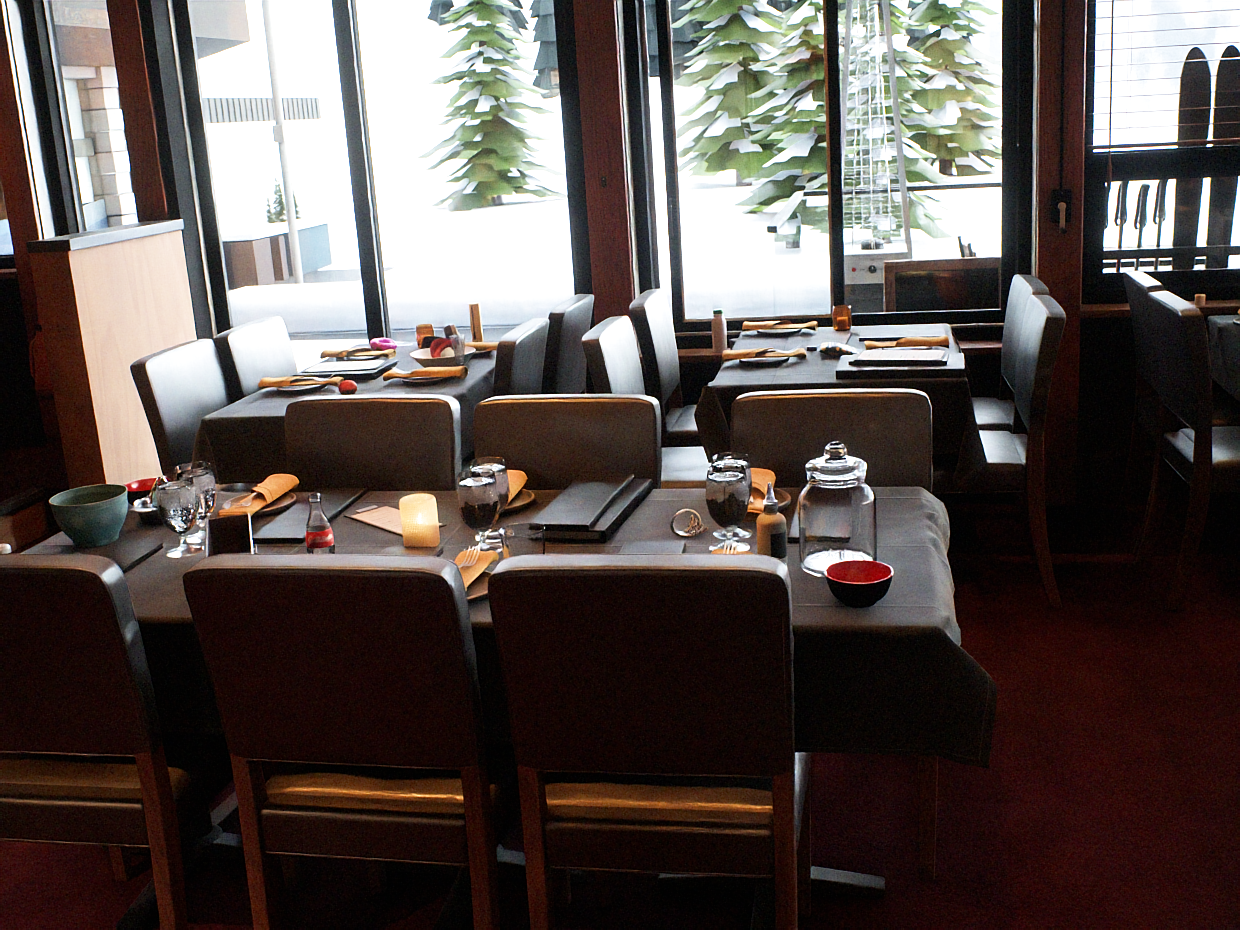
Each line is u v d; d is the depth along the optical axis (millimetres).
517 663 2024
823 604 2210
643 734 2033
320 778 2292
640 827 2099
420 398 3210
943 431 3931
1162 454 4269
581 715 2040
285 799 2248
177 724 2399
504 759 2325
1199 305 4783
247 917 2722
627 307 5175
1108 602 4093
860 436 2949
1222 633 3803
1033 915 2557
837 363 4241
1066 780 3053
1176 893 2592
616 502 2773
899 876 2721
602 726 2040
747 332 4936
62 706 2211
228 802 3121
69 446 4869
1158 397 4688
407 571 1974
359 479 3257
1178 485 4993
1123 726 3292
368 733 2120
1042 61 4658
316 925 2680
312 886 2823
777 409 2985
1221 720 3285
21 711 2230
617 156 5027
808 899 2590
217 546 2686
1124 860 2718
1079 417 5060
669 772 2057
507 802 2255
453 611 1997
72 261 4686
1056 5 4601
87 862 2969
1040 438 3933
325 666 2080
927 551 2435
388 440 3226
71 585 2096
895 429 2933
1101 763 3119
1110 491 5046
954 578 4387
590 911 2672
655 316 4664
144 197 5431
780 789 2031
